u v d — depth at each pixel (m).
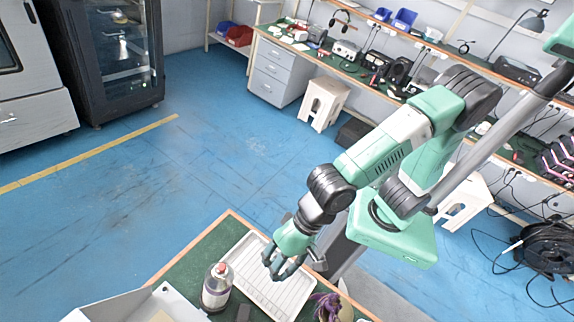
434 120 0.449
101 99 1.835
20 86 1.461
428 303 1.734
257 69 2.708
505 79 2.033
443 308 1.738
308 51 2.383
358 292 1.656
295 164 2.334
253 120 2.618
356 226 0.840
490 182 2.757
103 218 1.561
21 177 1.608
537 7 2.039
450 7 2.281
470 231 2.327
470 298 1.848
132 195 1.712
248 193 1.976
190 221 1.695
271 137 2.507
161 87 2.214
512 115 0.708
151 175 1.858
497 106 2.446
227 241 0.836
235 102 2.753
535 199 2.658
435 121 0.450
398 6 2.463
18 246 1.359
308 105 2.695
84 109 1.860
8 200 1.500
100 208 1.597
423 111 0.460
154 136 2.123
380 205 0.906
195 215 1.734
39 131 1.654
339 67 2.310
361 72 2.366
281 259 0.538
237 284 0.738
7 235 1.381
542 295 2.041
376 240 0.843
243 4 3.257
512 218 2.448
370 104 3.049
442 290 1.832
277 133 2.574
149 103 2.239
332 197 0.461
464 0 2.216
